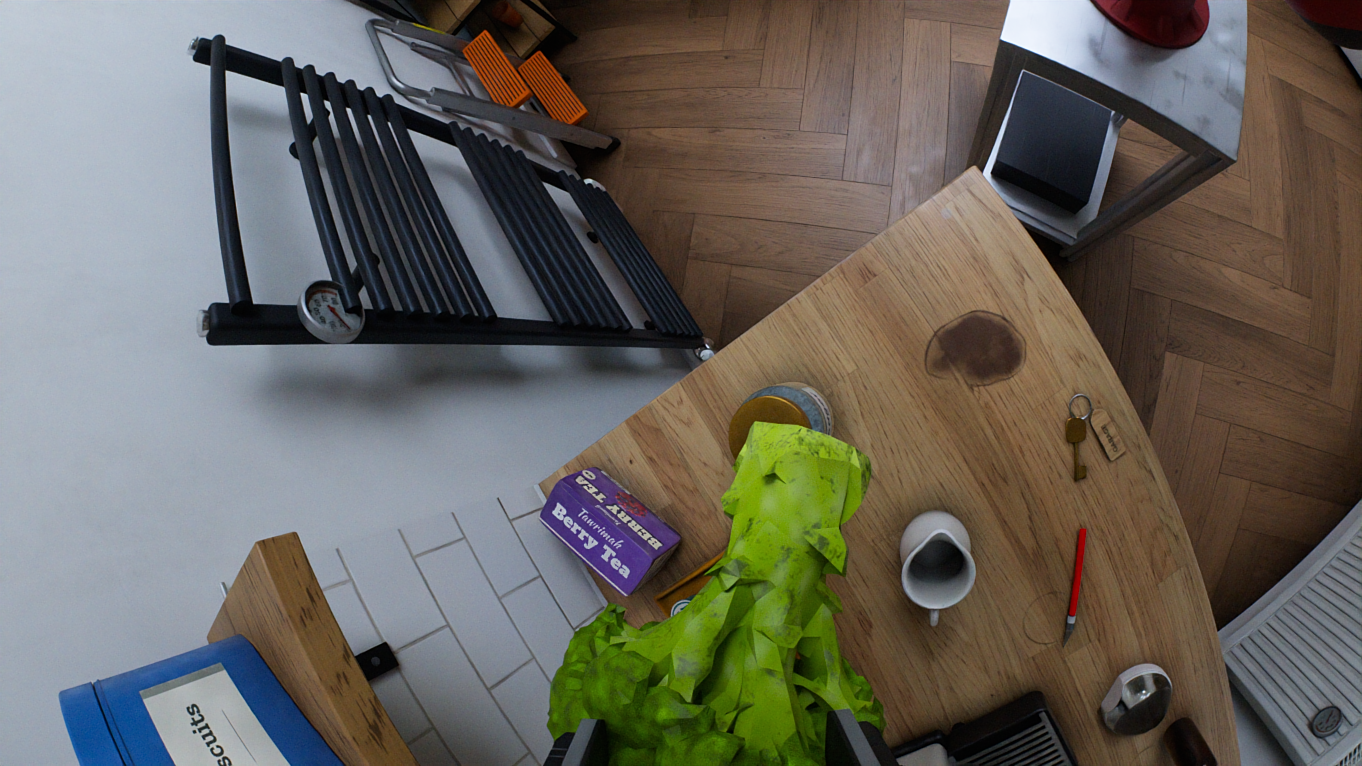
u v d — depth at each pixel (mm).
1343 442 669
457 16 1311
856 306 498
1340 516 665
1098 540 401
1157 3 331
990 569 452
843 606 519
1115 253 1028
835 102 1317
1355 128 510
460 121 1174
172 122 438
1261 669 598
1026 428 433
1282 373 795
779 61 1371
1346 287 638
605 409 952
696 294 1536
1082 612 407
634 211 1603
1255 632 698
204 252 429
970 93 1153
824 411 468
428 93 1026
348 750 169
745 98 1426
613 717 147
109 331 300
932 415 473
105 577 221
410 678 387
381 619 401
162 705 139
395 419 559
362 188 568
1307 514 742
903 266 476
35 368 222
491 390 729
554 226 984
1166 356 982
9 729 97
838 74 1303
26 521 178
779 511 189
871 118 1280
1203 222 890
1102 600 397
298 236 565
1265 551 819
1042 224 1006
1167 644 358
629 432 614
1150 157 944
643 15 1543
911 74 1216
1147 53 384
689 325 1279
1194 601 346
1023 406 434
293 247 549
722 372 562
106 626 204
